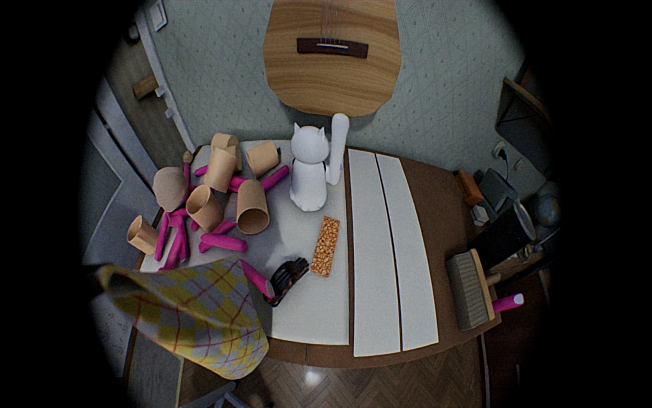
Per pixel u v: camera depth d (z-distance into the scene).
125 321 0.508
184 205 0.379
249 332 0.166
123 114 0.451
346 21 0.212
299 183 0.327
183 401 0.483
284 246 0.336
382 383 0.698
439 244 0.345
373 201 0.408
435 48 0.265
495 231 0.228
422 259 0.323
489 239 0.246
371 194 0.420
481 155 0.455
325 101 0.352
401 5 0.216
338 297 0.285
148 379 0.451
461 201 0.436
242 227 0.324
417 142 0.513
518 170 0.395
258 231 0.348
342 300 0.282
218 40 0.294
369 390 0.681
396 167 0.491
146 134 0.751
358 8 0.190
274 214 0.376
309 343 0.240
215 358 0.108
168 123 0.984
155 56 0.249
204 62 0.334
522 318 0.363
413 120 0.453
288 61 0.282
